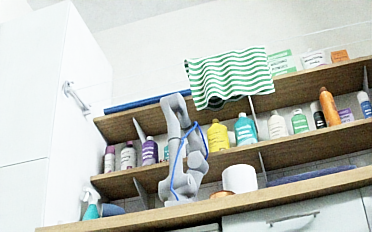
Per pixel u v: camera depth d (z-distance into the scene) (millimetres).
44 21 2173
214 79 1762
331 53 2124
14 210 1591
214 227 1354
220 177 2046
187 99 2095
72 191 1820
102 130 2255
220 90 1741
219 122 2255
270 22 2527
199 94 1782
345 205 1257
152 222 1378
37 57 2030
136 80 2574
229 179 1648
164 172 1978
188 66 1859
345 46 2284
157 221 1374
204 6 2755
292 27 2460
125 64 2671
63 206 1715
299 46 2372
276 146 1860
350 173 1262
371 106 1914
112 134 2288
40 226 1521
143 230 1427
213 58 1845
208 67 1810
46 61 1994
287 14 2524
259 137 2142
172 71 2532
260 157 1886
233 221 1336
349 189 1288
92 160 2089
